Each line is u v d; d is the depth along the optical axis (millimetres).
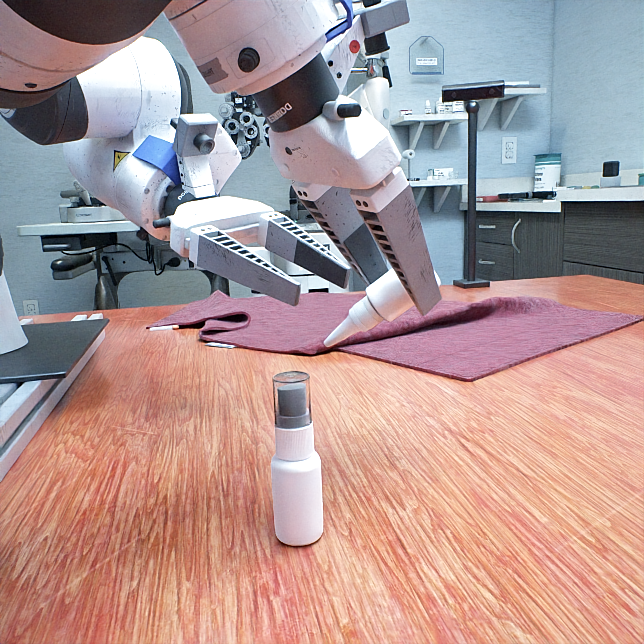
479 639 280
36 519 407
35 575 345
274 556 352
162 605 314
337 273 531
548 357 739
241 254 504
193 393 663
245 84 337
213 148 568
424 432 525
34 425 559
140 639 290
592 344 790
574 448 479
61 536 384
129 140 619
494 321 937
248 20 314
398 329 860
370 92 2129
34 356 667
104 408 627
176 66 613
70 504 426
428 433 522
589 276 1386
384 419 560
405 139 2618
